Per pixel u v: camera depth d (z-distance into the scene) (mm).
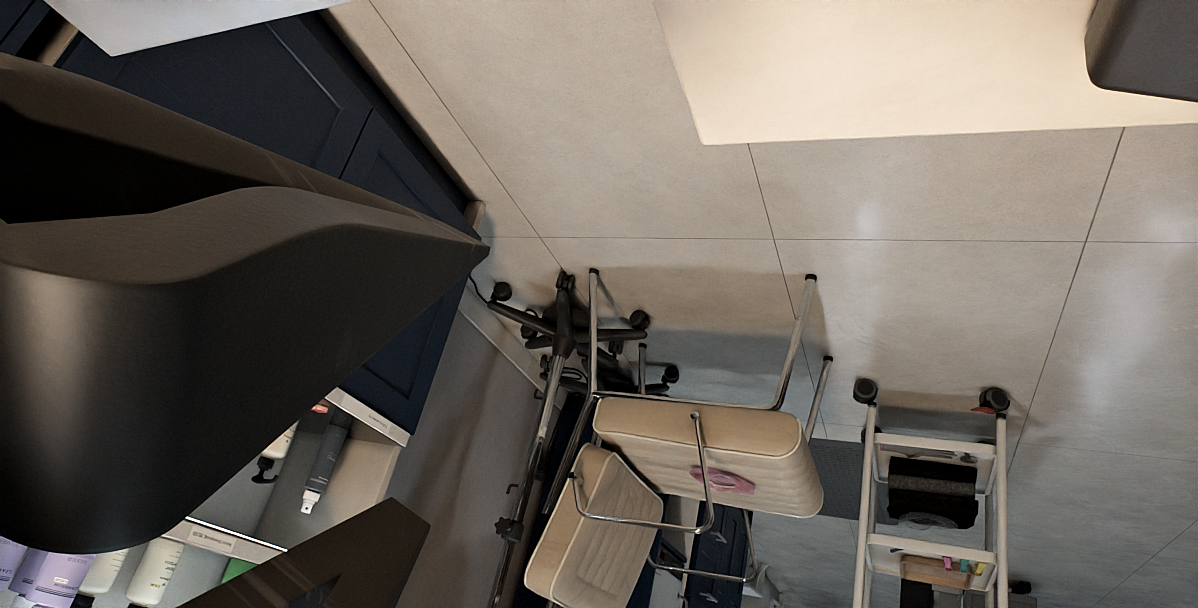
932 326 1909
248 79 1214
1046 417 2214
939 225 1544
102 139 71
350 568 130
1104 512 2808
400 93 1587
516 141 1640
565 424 2990
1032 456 2500
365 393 1484
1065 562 3533
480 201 1888
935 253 1632
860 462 2947
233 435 54
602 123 1516
